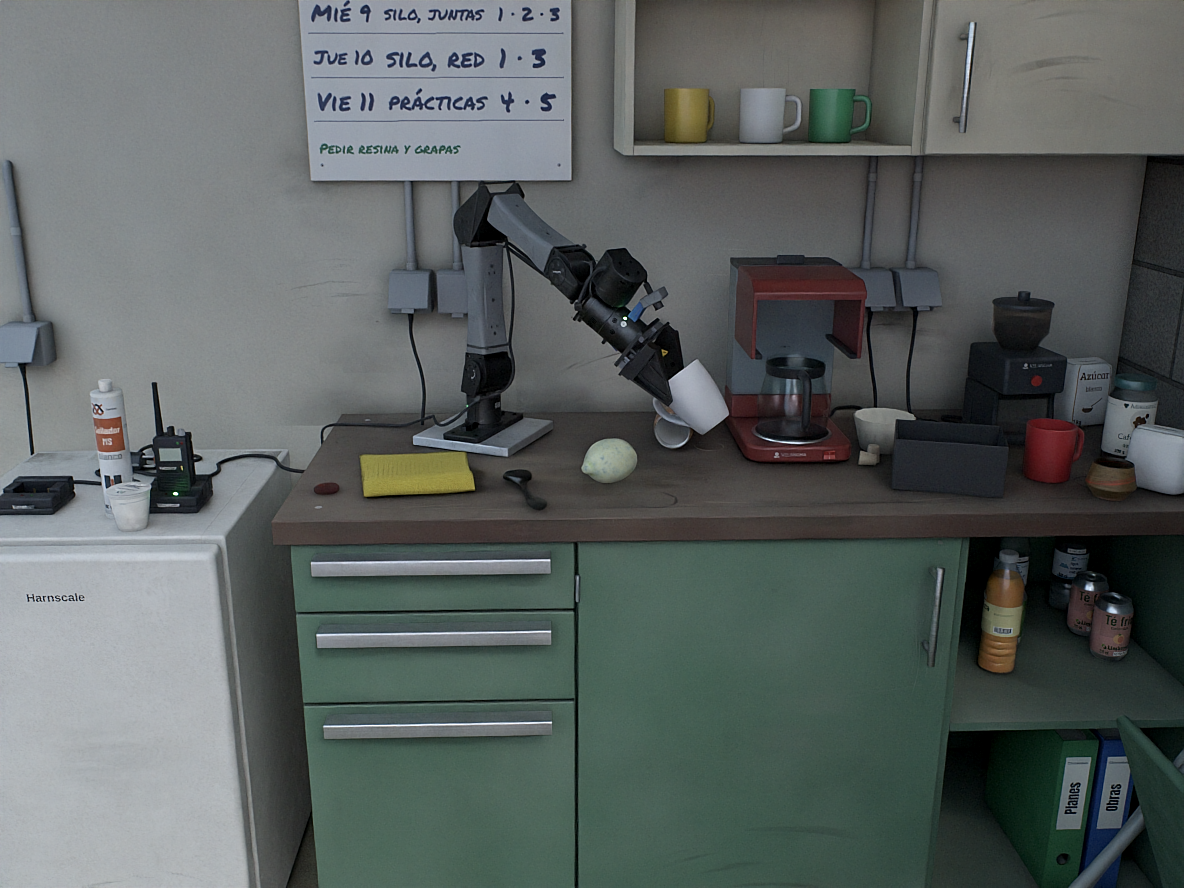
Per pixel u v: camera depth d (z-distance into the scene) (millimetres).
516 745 1824
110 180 2133
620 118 1936
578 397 2292
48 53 2062
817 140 1980
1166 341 2127
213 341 2232
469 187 2160
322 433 2188
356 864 1881
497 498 1781
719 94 2110
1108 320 2283
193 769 1837
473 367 2020
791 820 1887
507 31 2060
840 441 1963
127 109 2096
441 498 1780
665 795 1863
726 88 2107
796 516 1710
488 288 1983
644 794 1861
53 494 1885
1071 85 1835
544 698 1801
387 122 2100
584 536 1707
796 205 2192
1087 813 2023
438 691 1790
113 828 1865
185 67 2078
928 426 1899
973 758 2490
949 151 1860
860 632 1786
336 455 1996
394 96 2087
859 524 1717
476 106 2097
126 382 2250
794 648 1791
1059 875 2061
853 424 2193
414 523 1691
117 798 1848
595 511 1725
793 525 1714
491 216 1906
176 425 2280
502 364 2034
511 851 1884
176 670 1783
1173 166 2098
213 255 2182
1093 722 1870
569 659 1781
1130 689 1968
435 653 1770
